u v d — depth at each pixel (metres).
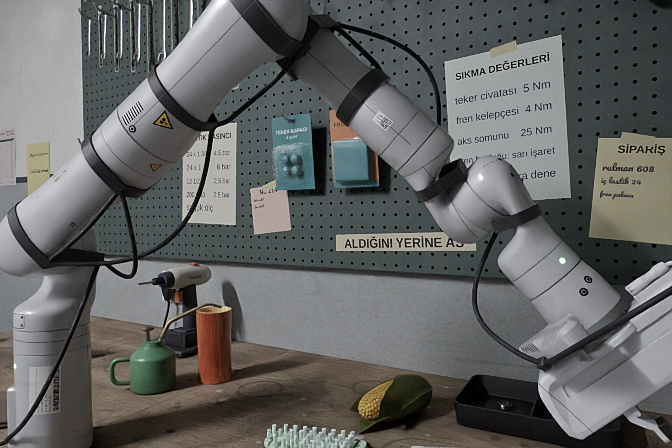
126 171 0.568
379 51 0.985
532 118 0.836
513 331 0.884
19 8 1.761
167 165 0.587
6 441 0.633
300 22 0.512
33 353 0.625
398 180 0.970
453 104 0.907
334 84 0.559
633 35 0.757
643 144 0.752
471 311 0.924
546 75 0.822
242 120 1.182
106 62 1.460
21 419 0.631
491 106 0.871
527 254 0.512
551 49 0.817
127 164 0.563
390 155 0.540
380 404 0.700
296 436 0.657
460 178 0.537
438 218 0.549
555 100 0.816
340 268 1.047
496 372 0.902
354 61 0.560
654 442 0.671
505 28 0.856
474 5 0.884
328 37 0.568
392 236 0.979
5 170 1.839
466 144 0.896
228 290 1.252
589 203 0.794
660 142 0.741
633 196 0.761
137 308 1.448
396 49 0.966
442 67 0.918
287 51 0.525
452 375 0.946
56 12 1.636
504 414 0.693
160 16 1.329
